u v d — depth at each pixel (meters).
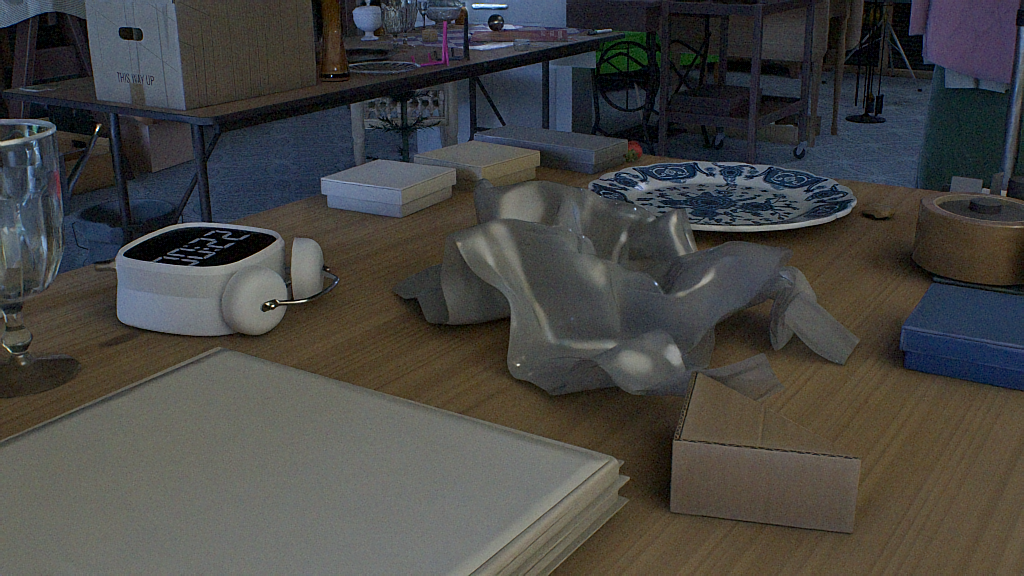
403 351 0.746
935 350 0.690
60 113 5.241
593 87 5.099
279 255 0.820
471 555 0.455
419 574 0.442
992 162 2.353
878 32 7.776
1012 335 0.679
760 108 5.022
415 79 2.806
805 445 0.523
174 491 0.507
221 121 2.297
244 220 1.065
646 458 0.598
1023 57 2.052
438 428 0.566
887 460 0.592
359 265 0.926
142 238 0.825
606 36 3.605
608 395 0.675
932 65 7.640
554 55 3.460
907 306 0.818
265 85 2.529
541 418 0.646
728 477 0.529
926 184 2.453
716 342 0.755
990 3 2.144
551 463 0.529
